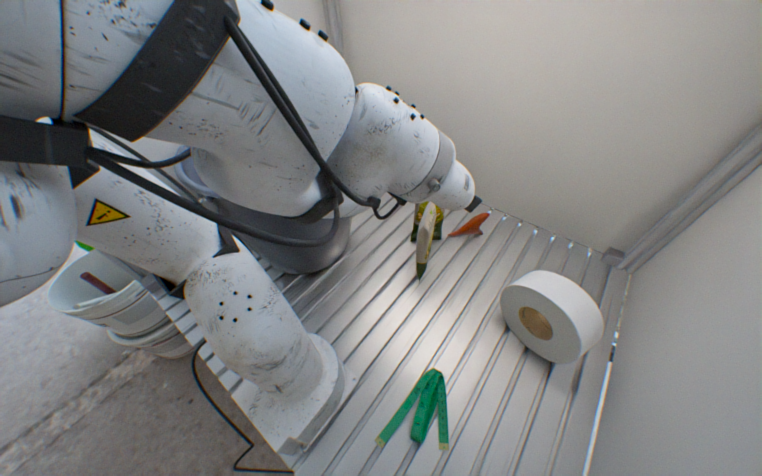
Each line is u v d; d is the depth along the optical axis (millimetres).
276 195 182
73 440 1002
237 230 116
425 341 501
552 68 479
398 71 666
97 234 222
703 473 233
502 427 411
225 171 163
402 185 252
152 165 153
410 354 497
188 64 102
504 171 653
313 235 485
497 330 511
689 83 393
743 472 207
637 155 479
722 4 339
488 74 548
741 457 213
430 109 675
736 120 387
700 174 444
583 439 398
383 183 246
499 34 497
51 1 77
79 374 1157
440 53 580
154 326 1006
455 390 445
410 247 652
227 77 115
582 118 496
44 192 108
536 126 551
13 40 77
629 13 389
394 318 532
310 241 136
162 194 108
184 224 266
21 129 91
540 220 672
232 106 123
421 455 391
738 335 272
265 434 351
